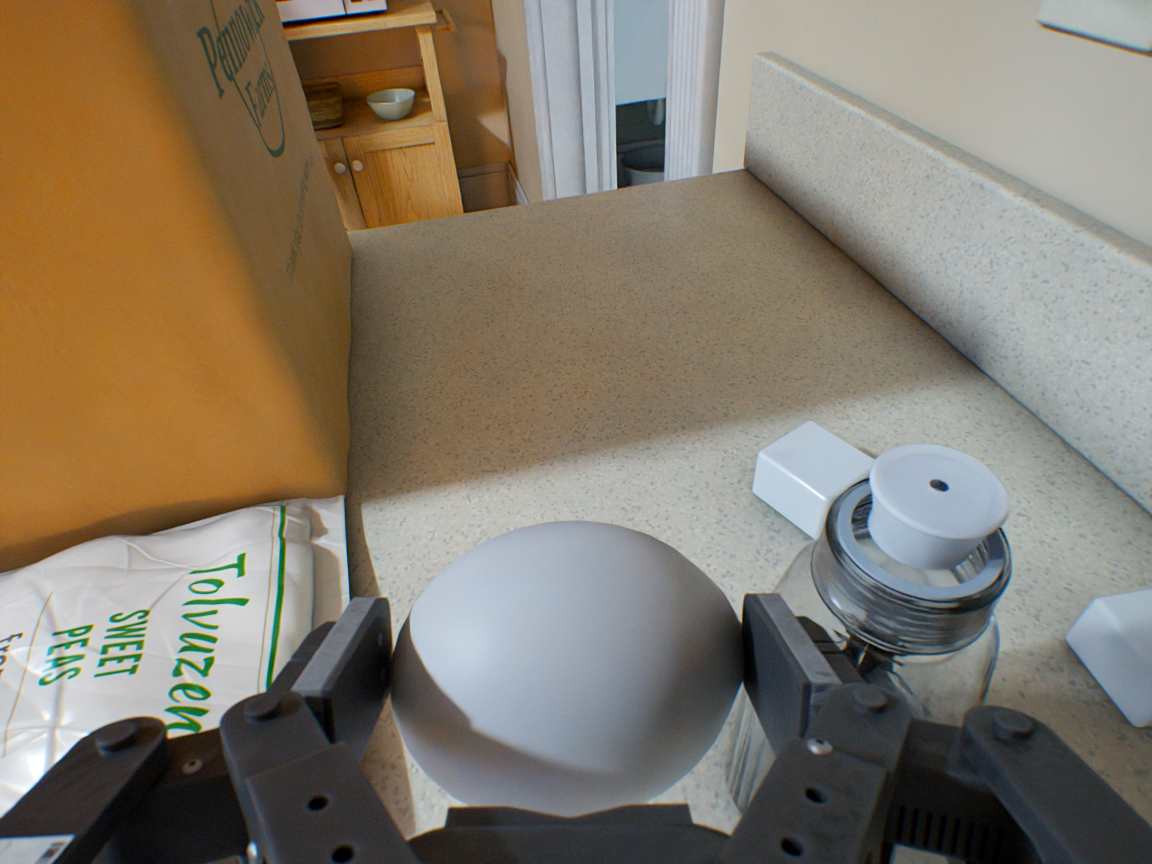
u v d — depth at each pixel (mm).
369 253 574
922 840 100
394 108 2105
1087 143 336
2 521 317
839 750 94
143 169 234
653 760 126
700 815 238
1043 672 268
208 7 288
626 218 592
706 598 141
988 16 378
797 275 503
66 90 216
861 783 81
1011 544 314
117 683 247
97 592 280
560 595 128
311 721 101
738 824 75
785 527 329
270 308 287
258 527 316
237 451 321
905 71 449
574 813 128
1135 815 82
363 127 2132
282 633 273
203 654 263
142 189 238
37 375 274
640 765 125
